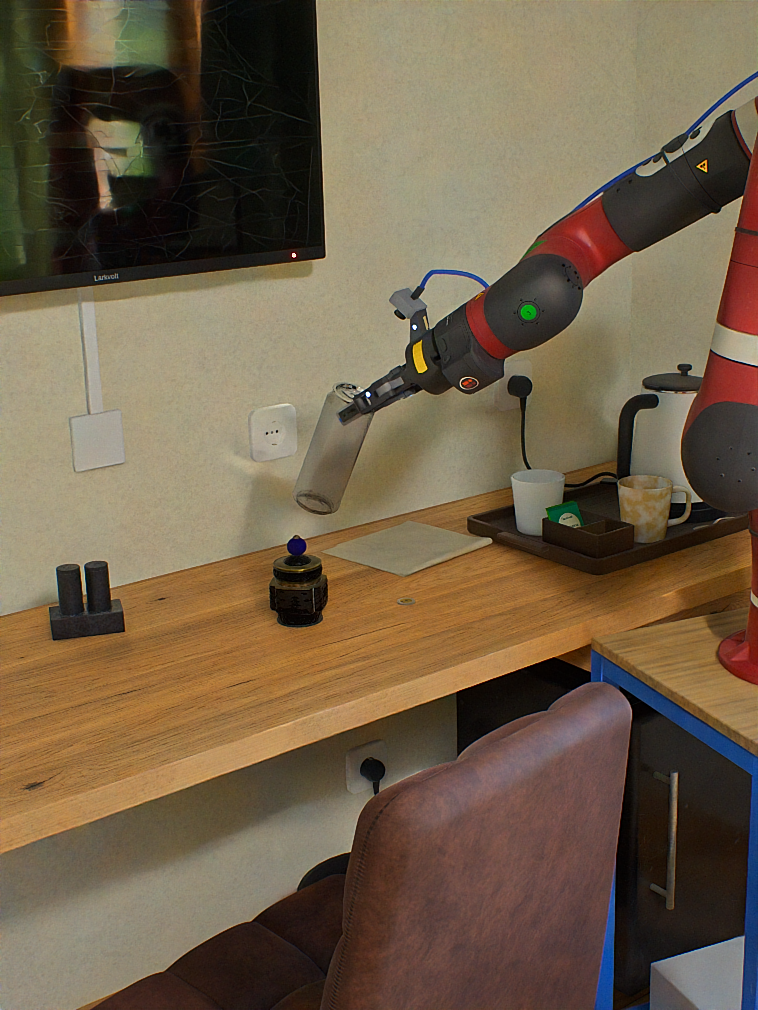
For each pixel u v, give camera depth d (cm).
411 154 231.7
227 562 221.8
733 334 150.7
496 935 134.8
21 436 200.4
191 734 163.6
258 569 218.2
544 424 263.0
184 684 177.3
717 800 232.6
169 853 231.2
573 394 266.0
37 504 204.1
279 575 193.3
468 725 248.8
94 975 227.2
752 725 165.2
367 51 222.4
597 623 195.4
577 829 140.3
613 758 141.8
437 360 175.5
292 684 176.3
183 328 212.7
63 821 150.0
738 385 151.3
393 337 237.2
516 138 244.6
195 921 237.4
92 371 203.7
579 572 212.9
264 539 229.7
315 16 206.7
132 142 193.3
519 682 235.5
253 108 203.5
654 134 258.1
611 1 251.4
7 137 182.6
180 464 217.2
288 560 194.2
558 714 135.1
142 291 207.2
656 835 224.5
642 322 269.2
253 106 203.4
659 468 232.1
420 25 227.5
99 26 187.0
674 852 220.9
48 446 203.3
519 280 166.5
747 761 163.0
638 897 225.0
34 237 187.6
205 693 174.5
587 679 229.7
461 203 240.2
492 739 130.0
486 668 184.0
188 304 212.3
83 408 205.4
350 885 122.4
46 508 205.1
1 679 180.3
